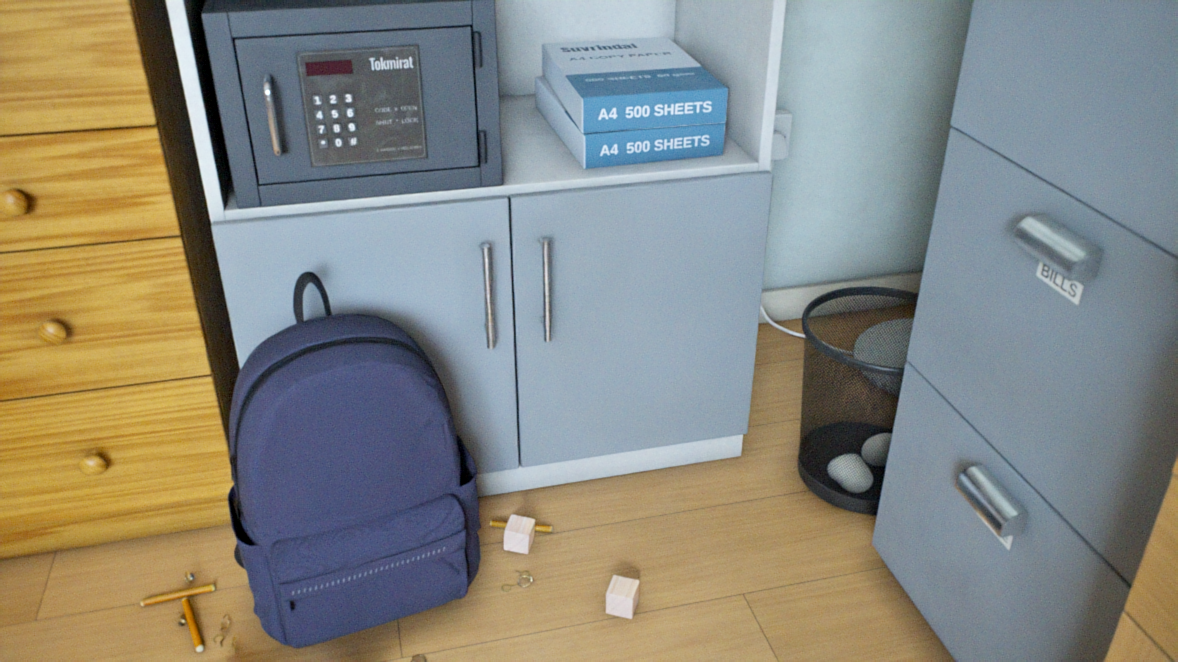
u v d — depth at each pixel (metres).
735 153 1.505
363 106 1.288
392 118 1.305
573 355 1.531
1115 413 0.977
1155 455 0.934
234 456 1.252
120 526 1.540
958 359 1.226
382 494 1.292
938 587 1.336
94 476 1.465
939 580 1.331
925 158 2.059
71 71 1.195
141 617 1.420
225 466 1.510
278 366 1.215
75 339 1.357
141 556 1.525
